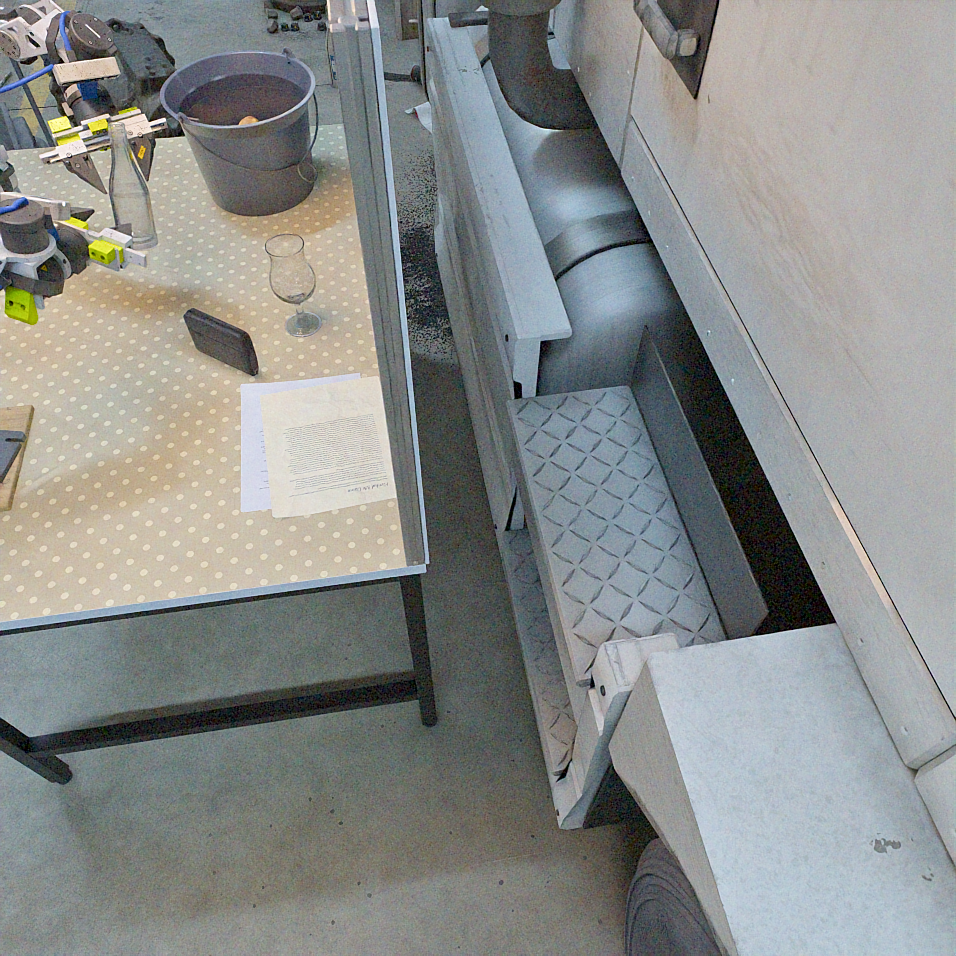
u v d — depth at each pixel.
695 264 0.992
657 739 0.757
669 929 1.015
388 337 0.825
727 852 0.655
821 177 0.691
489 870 1.645
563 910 1.602
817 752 0.705
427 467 2.273
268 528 1.239
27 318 1.105
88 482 1.290
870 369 0.658
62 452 1.327
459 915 1.596
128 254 1.192
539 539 1.126
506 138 1.617
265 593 1.196
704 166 0.920
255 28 3.889
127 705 1.852
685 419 1.078
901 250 0.600
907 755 0.686
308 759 1.779
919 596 0.634
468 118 1.535
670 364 1.346
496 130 1.510
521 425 1.240
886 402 0.643
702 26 0.868
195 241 1.666
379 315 0.791
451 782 1.750
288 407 1.388
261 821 1.700
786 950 0.614
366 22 0.576
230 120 1.767
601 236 1.325
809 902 0.634
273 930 1.578
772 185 0.774
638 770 0.844
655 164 1.088
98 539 1.225
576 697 1.088
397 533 1.234
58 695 1.865
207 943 1.565
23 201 1.043
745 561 0.945
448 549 2.110
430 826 1.696
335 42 0.576
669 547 1.108
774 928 0.623
